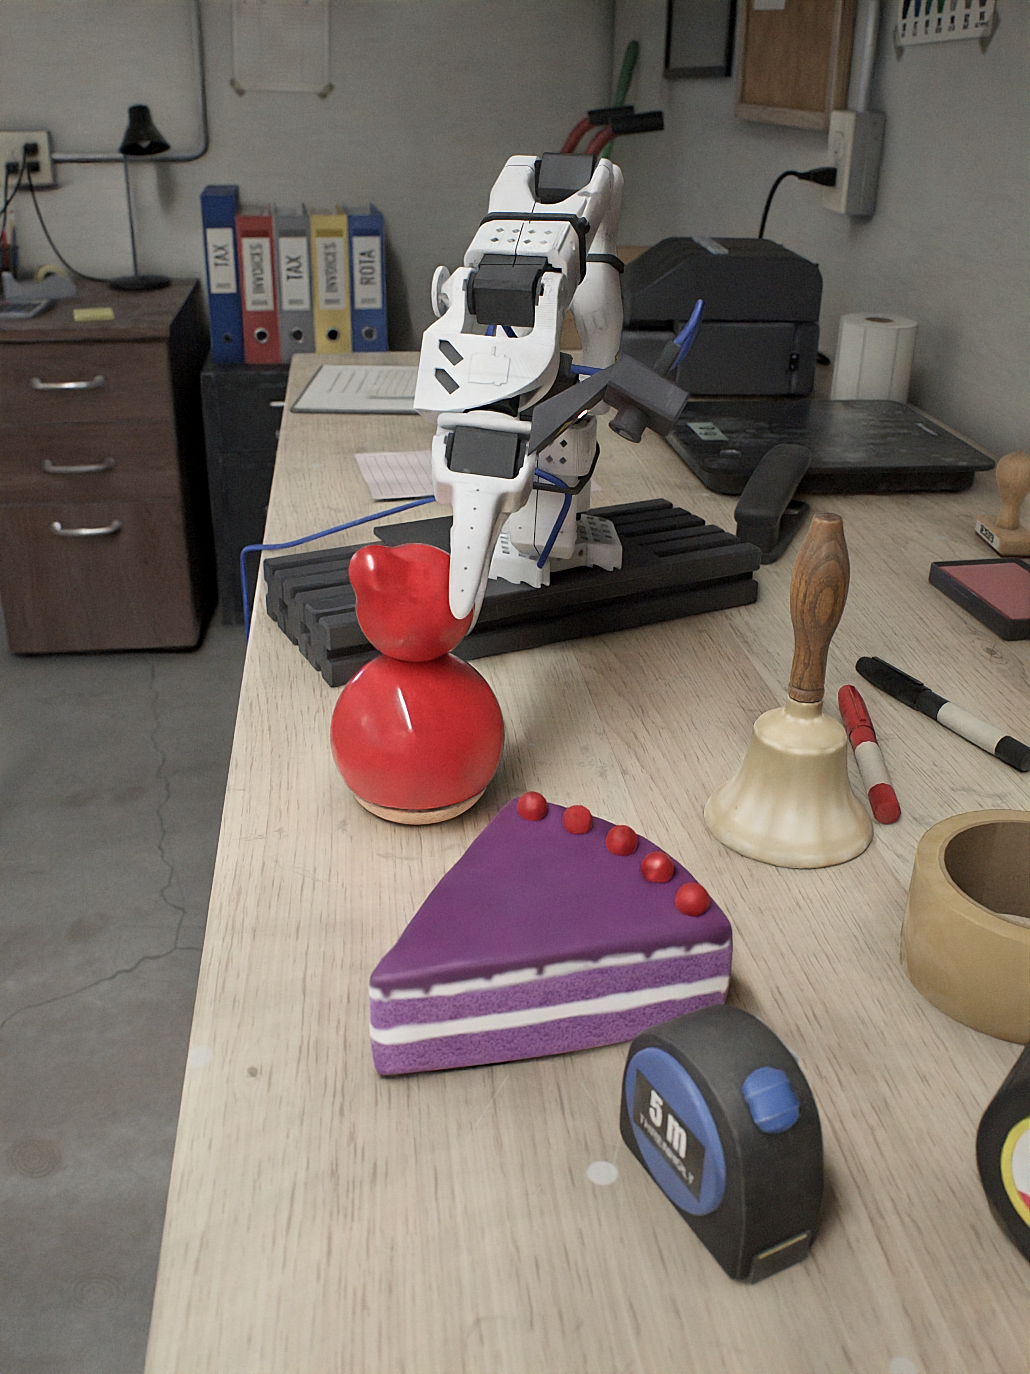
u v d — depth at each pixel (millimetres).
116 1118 1610
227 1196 415
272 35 2847
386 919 553
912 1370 361
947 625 855
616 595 822
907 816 636
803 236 1774
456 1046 462
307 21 2841
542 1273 391
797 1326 375
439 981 447
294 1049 479
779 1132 374
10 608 2742
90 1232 1449
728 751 693
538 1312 378
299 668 778
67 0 2764
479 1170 428
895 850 608
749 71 1924
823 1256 398
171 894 2049
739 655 806
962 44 1285
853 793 655
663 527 902
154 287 2885
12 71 2813
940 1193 421
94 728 2548
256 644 809
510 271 606
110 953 1910
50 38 2794
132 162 2931
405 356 1597
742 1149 369
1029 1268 393
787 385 1417
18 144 2844
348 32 2867
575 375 721
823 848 594
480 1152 435
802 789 593
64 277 2791
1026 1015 479
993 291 1254
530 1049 471
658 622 851
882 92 1487
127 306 2694
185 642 2829
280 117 2929
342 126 2955
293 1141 438
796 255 1376
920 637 836
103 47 2816
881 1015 501
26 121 2863
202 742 2505
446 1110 452
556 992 462
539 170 704
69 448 2606
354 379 1459
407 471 1137
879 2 1450
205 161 2951
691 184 2334
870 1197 419
